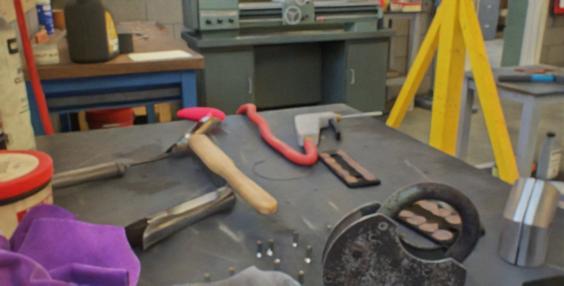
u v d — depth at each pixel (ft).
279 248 1.586
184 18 11.732
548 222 1.433
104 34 5.358
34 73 3.059
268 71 13.163
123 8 12.295
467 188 2.013
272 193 1.987
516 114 13.980
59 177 1.960
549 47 17.643
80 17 5.236
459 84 6.824
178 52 6.147
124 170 2.154
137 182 2.107
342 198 1.935
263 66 13.072
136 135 2.733
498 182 2.068
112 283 1.343
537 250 1.445
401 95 7.894
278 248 1.586
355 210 1.163
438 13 6.828
